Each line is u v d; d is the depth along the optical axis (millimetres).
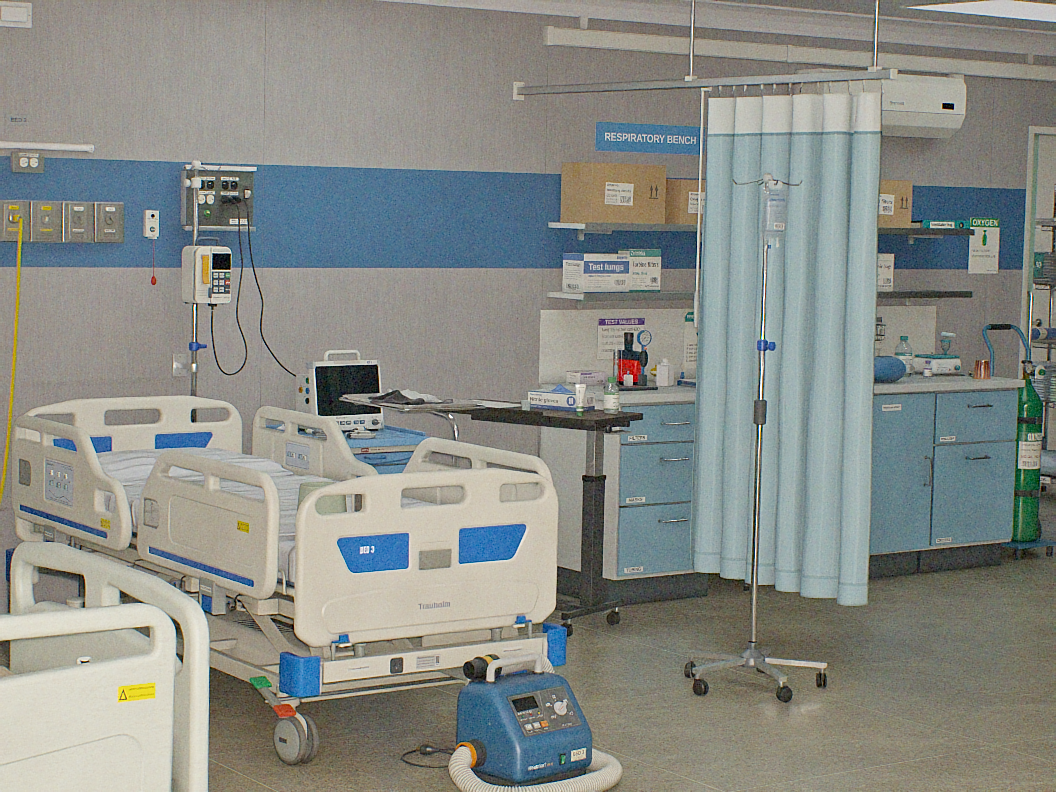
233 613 7694
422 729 7109
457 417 9454
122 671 4030
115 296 8510
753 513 7806
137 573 4379
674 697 7656
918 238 10919
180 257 8652
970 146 11071
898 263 10856
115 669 4022
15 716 3919
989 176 11166
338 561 6391
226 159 8730
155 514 6988
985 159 11139
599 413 8796
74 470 7485
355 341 9135
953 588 9995
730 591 9781
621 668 8111
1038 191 13576
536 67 9536
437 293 9344
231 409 8491
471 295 9443
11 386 8159
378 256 9164
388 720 7220
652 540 9362
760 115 8207
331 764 6645
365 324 9156
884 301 10823
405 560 6526
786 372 8029
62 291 8385
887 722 7358
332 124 8989
